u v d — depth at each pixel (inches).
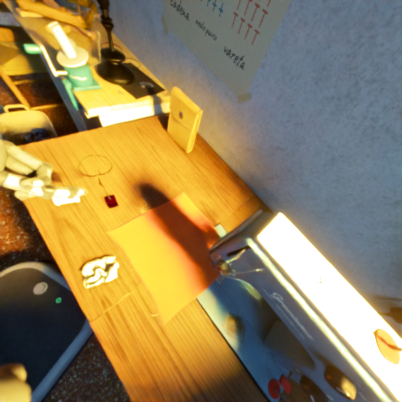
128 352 11.44
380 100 10.61
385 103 10.52
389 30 9.13
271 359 13.61
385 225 13.76
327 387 8.69
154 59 24.77
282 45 12.87
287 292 7.01
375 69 10.15
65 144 17.52
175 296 13.80
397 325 17.36
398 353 6.23
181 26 18.56
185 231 16.81
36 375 21.82
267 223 7.58
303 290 6.51
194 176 20.63
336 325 6.16
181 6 17.37
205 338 13.10
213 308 14.13
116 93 21.35
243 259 8.49
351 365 6.30
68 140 17.85
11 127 32.92
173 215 17.26
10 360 21.77
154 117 23.63
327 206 16.55
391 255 14.53
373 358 5.92
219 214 19.05
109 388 29.84
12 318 23.57
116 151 18.99
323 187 15.92
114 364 10.97
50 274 27.08
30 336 23.27
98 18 29.30
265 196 22.02
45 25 22.61
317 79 12.35
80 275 12.67
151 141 21.29
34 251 35.92
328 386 8.54
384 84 10.18
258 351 13.61
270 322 14.95
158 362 11.64
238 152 21.67
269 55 13.82
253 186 22.74
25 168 9.92
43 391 21.68
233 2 13.80
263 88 15.47
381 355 6.06
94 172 16.98
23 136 35.26
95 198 15.76
